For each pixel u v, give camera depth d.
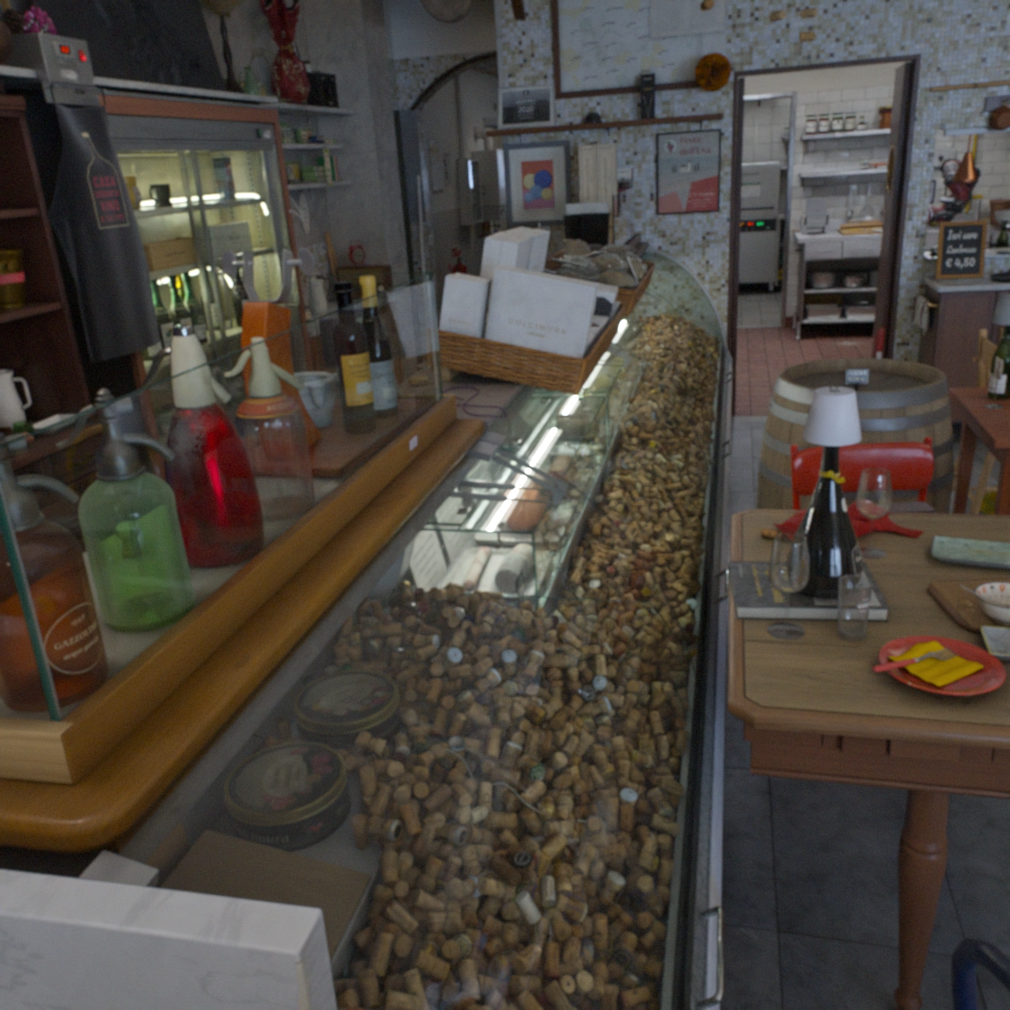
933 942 2.111
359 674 1.770
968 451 3.646
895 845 2.400
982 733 1.568
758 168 10.813
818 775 1.704
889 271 5.728
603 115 5.694
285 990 0.633
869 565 2.194
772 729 1.653
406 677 1.808
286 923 0.643
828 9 5.247
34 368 3.391
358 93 5.979
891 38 5.229
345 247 6.350
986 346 3.859
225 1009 0.654
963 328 5.228
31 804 0.860
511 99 5.759
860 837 2.433
